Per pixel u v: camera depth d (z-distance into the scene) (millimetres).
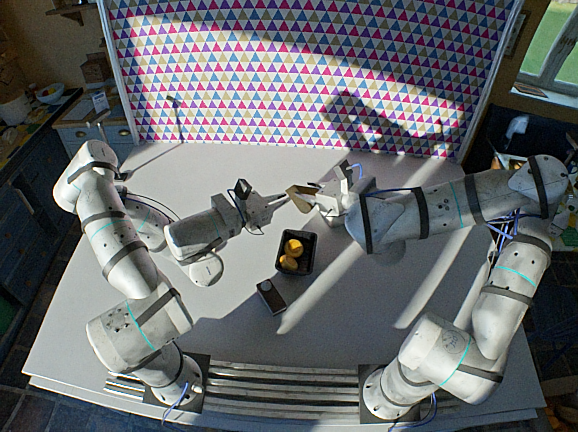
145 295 584
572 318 1219
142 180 1498
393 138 1617
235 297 1109
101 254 597
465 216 603
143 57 1334
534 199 532
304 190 1000
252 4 1160
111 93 2186
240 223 870
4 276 1620
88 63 2032
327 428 828
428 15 1132
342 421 835
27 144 1749
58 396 1530
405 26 1183
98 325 535
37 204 1979
